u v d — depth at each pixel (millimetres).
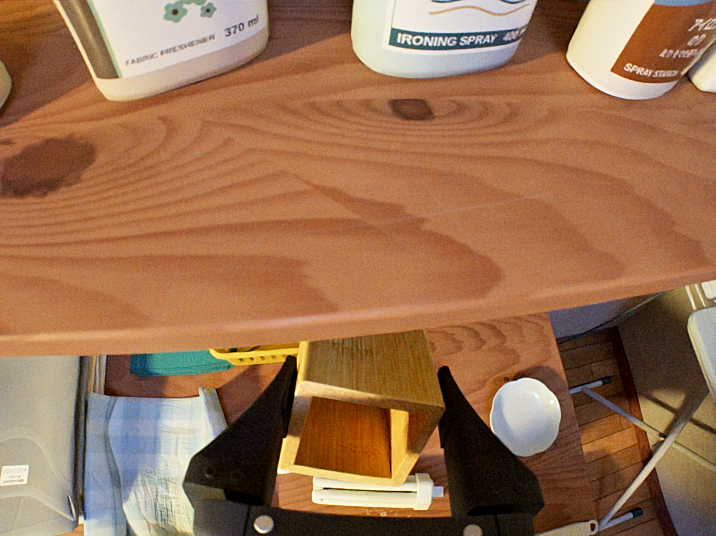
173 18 118
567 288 122
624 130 167
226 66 150
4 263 107
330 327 115
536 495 121
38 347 103
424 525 105
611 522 1100
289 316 110
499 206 135
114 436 455
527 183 141
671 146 168
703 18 134
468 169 141
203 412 448
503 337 581
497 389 543
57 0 101
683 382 1068
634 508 1143
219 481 119
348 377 165
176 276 112
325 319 111
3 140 132
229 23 133
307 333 117
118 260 113
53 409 389
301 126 144
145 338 105
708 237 141
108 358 509
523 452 485
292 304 112
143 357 501
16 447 375
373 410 230
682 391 1070
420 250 123
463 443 144
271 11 184
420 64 152
